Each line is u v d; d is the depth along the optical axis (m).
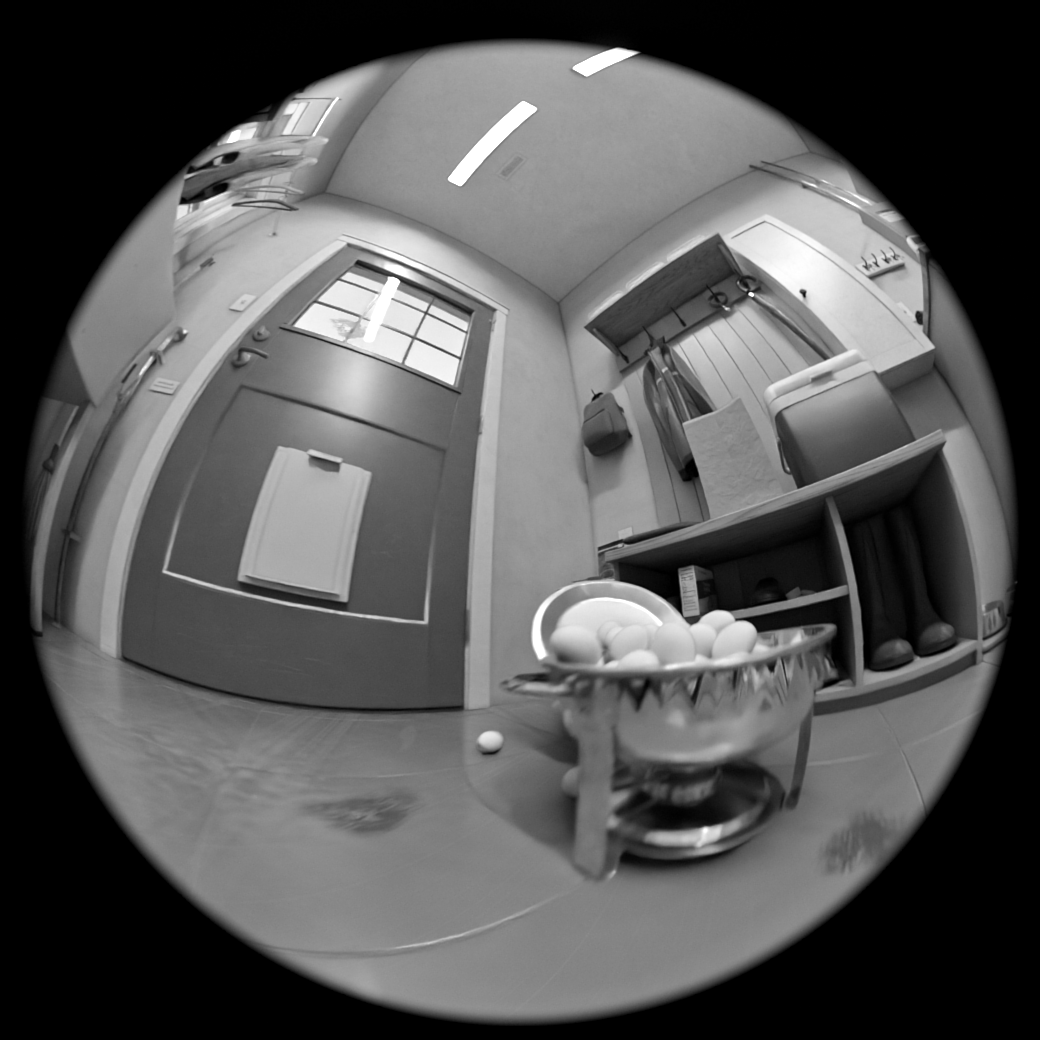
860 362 0.283
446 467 0.969
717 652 0.245
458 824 0.210
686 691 0.137
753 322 0.790
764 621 0.683
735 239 0.701
